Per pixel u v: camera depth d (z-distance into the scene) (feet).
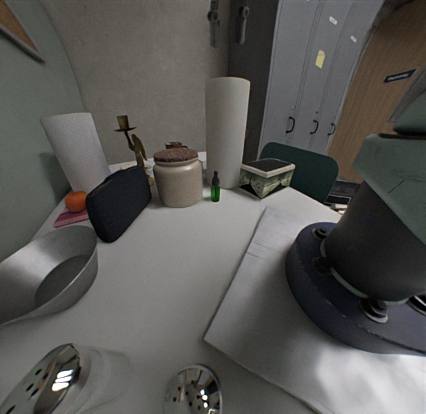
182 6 1.922
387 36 3.612
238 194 1.319
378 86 4.033
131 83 2.328
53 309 0.401
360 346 0.338
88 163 1.067
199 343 0.434
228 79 0.871
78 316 0.463
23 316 0.315
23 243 0.728
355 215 0.381
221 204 1.173
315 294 0.415
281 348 0.387
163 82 2.555
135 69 2.221
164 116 2.938
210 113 1.058
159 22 1.935
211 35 0.568
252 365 0.355
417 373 0.312
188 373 0.208
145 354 0.395
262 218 0.955
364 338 0.312
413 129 0.227
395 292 0.306
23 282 0.477
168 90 2.680
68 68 1.682
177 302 0.550
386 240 0.289
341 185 4.691
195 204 1.171
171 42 2.190
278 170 1.151
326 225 0.670
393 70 3.652
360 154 0.369
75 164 1.003
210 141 1.191
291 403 0.297
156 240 0.835
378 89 4.058
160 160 0.922
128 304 0.530
